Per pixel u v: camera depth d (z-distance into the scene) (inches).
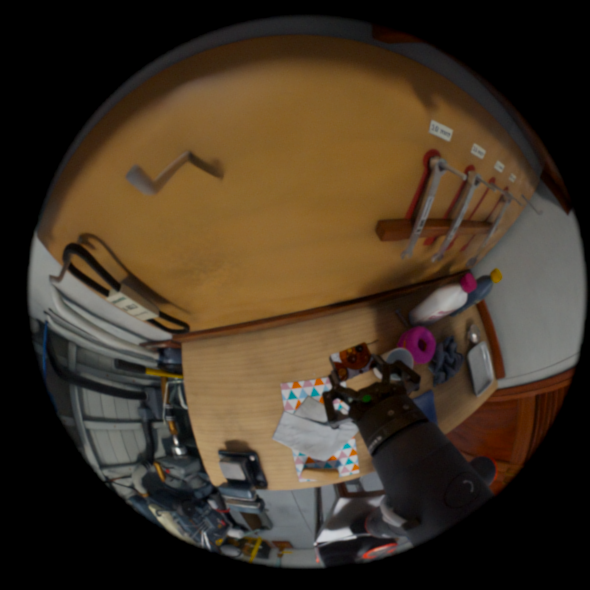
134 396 25.28
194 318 13.58
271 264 9.79
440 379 14.71
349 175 5.72
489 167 4.35
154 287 8.45
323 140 4.29
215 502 15.44
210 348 18.55
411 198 7.05
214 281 9.81
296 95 2.71
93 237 3.51
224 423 14.58
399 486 2.47
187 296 10.39
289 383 16.82
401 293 19.34
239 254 8.41
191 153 3.47
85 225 2.74
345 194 6.56
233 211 6.12
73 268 2.87
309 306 16.58
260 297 12.92
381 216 8.03
